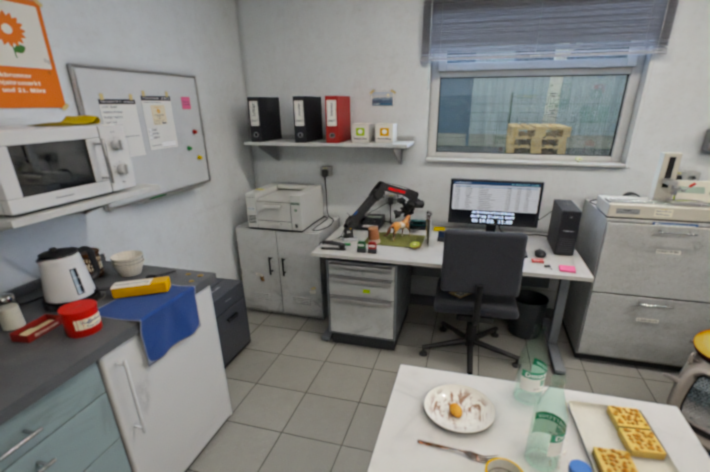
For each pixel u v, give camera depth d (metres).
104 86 1.792
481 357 2.516
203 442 1.803
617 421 1.073
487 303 2.292
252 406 2.115
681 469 0.962
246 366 2.441
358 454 1.820
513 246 1.989
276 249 2.819
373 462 0.986
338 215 3.085
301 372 2.384
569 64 2.397
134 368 1.373
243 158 2.967
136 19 1.940
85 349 1.198
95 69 1.742
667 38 2.155
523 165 2.610
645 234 2.096
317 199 2.909
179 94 2.245
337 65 2.677
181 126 2.286
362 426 1.980
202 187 2.547
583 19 2.214
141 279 1.563
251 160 3.076
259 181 3.152
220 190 2.733
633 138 2.395
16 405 0.991
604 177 2.513
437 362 2.470
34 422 1.059
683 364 2.299
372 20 2.521
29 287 1.564
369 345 2.624
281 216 2.704
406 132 2.724
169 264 2.326
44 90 1.559
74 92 1.672
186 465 1.700
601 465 0.943
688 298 2.159
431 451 1.016
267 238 2.805
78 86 1.670
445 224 2.893
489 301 2.315
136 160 2.004
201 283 1.656
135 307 1.444
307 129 2.610
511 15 2.290
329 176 2.986
